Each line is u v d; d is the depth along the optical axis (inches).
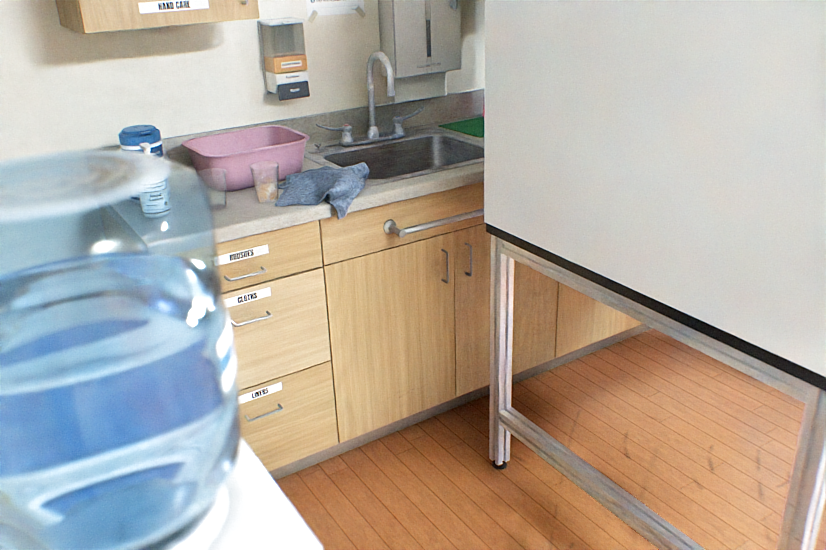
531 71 70.82
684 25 55.49
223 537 30.48
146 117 92.33
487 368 104.44
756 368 58.44
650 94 59.64
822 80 47.84
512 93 73.92
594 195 67.65
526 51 70.75
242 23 94.91
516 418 90.47
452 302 97.02
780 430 100.39
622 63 61.30
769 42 50.23
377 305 90.68
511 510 88.25
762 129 52.17
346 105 106.33
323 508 89.66
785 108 50.38
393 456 98.18
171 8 77.57
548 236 74.47
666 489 90.63
